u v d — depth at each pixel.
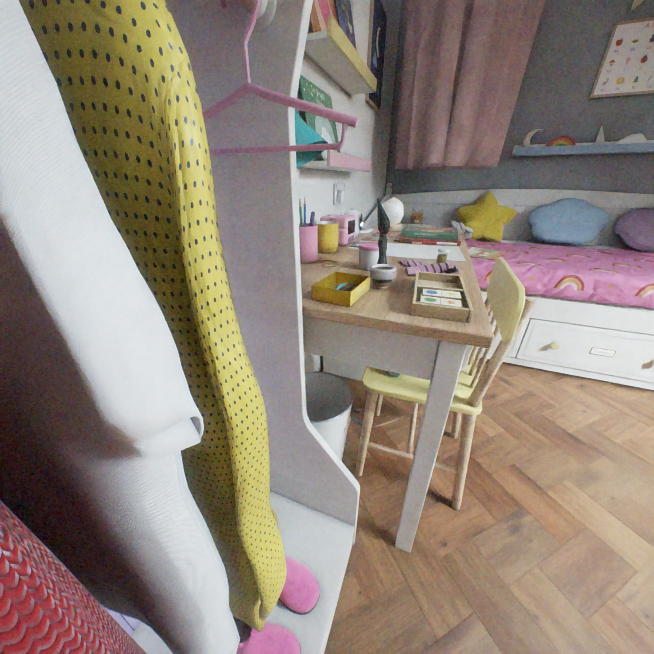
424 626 0.639
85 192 0.078
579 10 1.548
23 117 0.064
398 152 1.616
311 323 0.571
